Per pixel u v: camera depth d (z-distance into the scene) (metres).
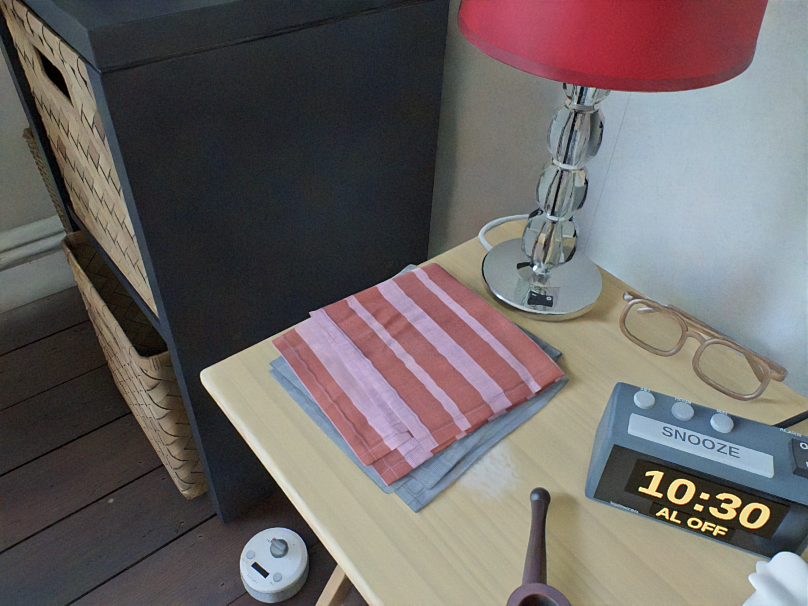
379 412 0.480
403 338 0.531
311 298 0.861
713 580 0.407
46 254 1.353
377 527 0.422
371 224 0.856
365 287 0.922
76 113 0.688
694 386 0.525
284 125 0.682
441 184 0.995
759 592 0.387
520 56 0.394
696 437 0.403
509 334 0.537
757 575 0.388
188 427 0.924
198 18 0.564
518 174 0.858
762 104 0.585
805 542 0.397
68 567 0.978
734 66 0.396
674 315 0.528
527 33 0.386
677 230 0.705
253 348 0.533
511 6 0.387
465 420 0.476
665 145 0.675
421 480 0.445
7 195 1.256
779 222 0.616
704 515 0.410
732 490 0.394
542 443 0.477
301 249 0.798
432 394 0.489
